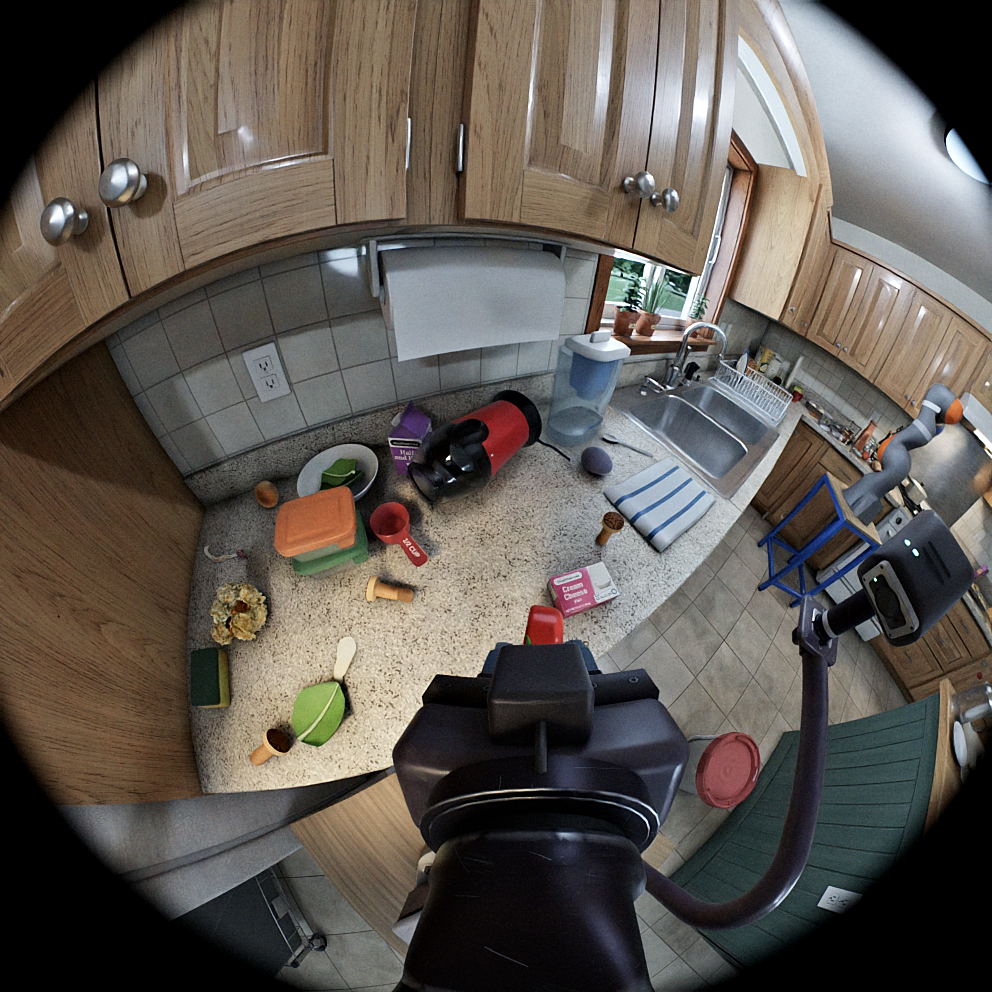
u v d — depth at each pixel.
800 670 0.792
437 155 0.144
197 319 0.265
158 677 0.145
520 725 0.060
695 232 0.294
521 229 0.227
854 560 0.719
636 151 0.174
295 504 0.374
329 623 0.344
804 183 0.348
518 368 0.718
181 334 0.258
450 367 0.620
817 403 1.334
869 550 0.630
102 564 0.125
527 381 0.747
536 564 0.454
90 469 0.132
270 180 0.091
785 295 0.710
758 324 1.400
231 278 0.266
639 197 0.222
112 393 0.182
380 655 0.323
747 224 0.685
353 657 0.314
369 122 0.093
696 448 0.969
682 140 0.170
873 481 0.625
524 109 0.120
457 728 0.067
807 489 1.255
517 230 0.239
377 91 0.075
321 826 0.173
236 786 0.114
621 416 0.824
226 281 0.264
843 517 0.731
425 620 0.371
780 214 0.531
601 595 0.385
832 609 0.119
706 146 0.181
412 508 0.524
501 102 0.111
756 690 0.799
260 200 0.097
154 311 0.200
